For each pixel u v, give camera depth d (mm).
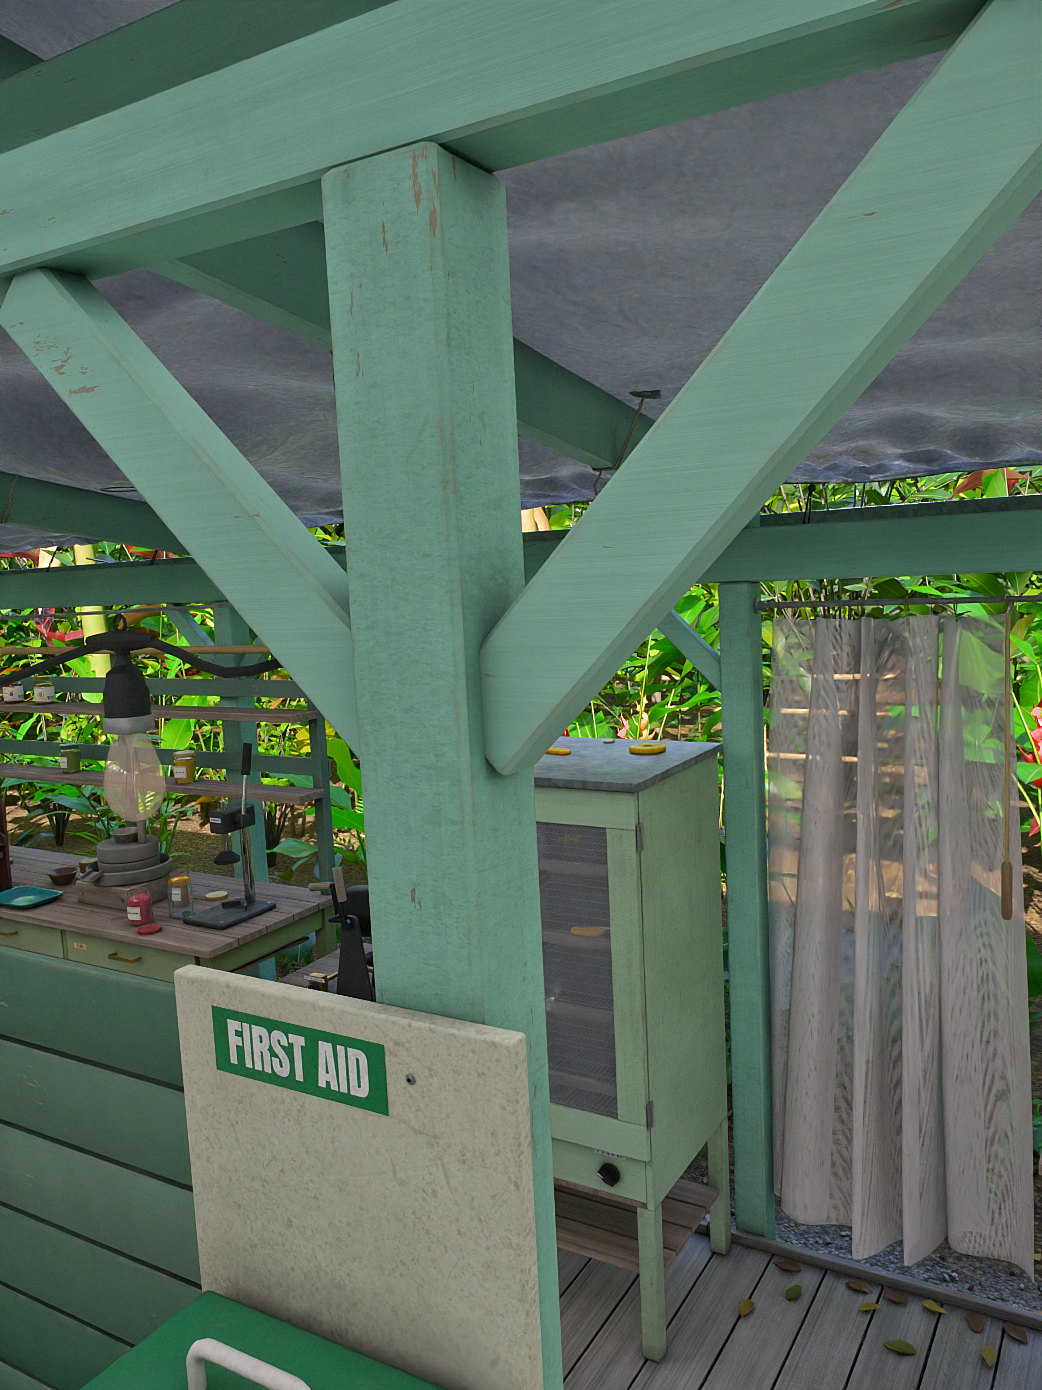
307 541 793
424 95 650
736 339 584
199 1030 816
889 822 2830
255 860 3901
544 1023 776
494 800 713
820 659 2763
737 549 2829
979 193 516
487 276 695
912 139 528
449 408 662
